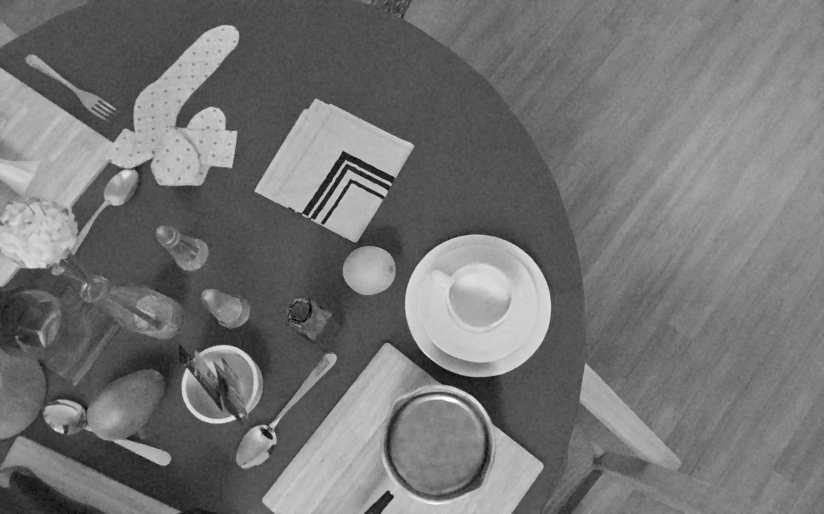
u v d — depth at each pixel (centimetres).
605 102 177.9
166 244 82.4
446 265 87.3
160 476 83.6
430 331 84.7
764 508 70.4
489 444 79.2
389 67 98.0
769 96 176.6
